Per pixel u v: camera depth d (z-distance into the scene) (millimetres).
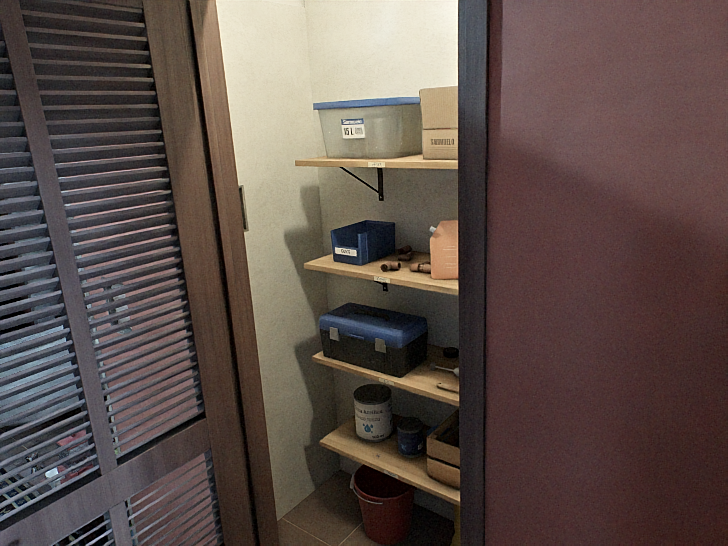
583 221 778
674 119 681
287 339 2445
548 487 924
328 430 2769
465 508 1048
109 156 1117
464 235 899
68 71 1032
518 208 832
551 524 939
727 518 763
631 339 779
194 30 1239
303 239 2443
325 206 2484
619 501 853
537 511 950
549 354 861
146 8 1115
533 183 808
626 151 722
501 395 935
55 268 1048
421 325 2089
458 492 2005
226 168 1369
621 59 699
